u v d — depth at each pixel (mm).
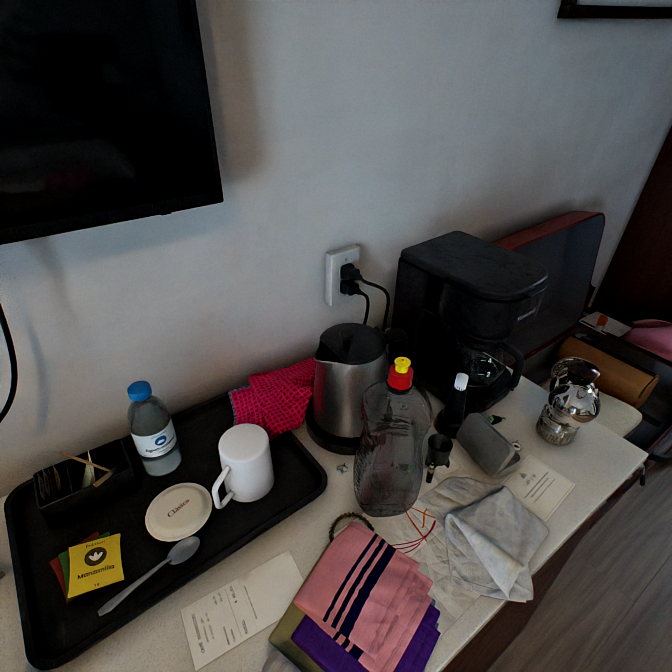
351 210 838
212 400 813
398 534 632
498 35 845
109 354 686
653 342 1442
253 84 618
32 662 485
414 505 670
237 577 581
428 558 605
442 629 536
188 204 569
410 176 887
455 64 817
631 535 1539
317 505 668
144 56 466
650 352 1343
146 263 650
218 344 804
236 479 635
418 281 778
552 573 925
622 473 727
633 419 1164
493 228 1164
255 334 845
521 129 1029
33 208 473
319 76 670
